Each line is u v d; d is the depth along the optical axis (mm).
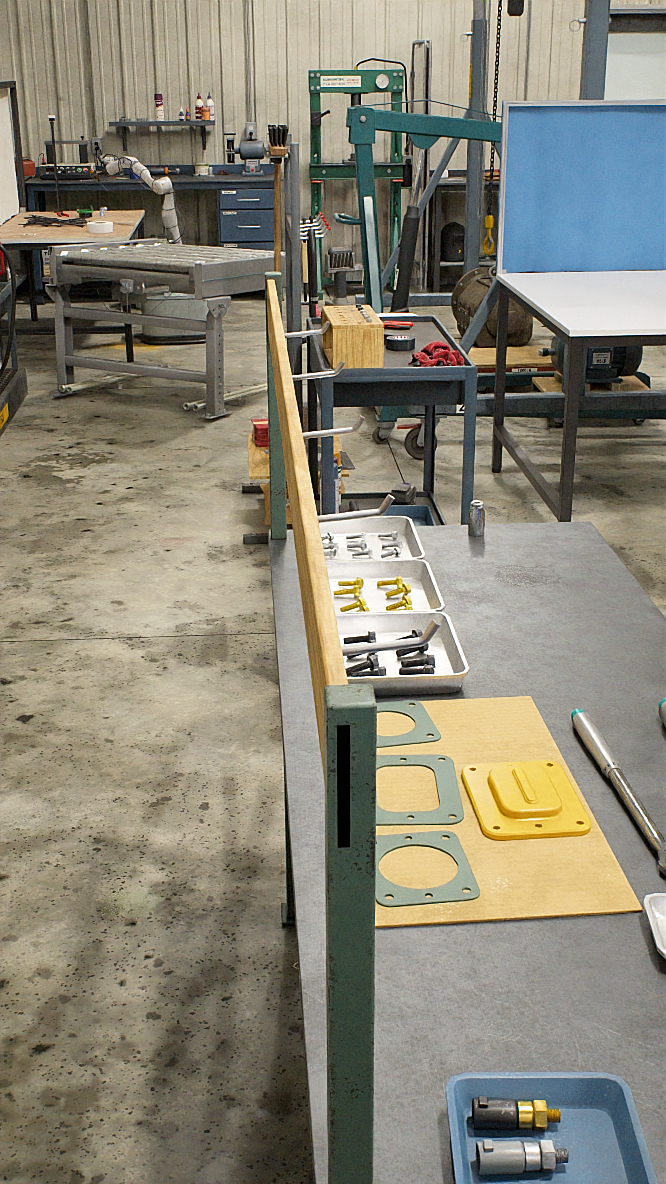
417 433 6134
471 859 1518
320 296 10317
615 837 1566
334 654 869
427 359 4013
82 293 9520
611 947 1372
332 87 9984
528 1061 1217
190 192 10631
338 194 10709
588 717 1799
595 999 1296
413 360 4054
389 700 1905
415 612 2118
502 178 5533
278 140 4898
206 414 6841
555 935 1391
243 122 10462
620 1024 1262
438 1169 1099
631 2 10319
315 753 1761
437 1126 1143
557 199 5612
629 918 1418
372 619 2113
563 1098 1157
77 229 8334
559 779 1667
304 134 10524
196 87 10345
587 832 1565
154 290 6914
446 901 1439
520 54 10407
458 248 10358
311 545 1065
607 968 1340
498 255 5648
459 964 1348
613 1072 1203
